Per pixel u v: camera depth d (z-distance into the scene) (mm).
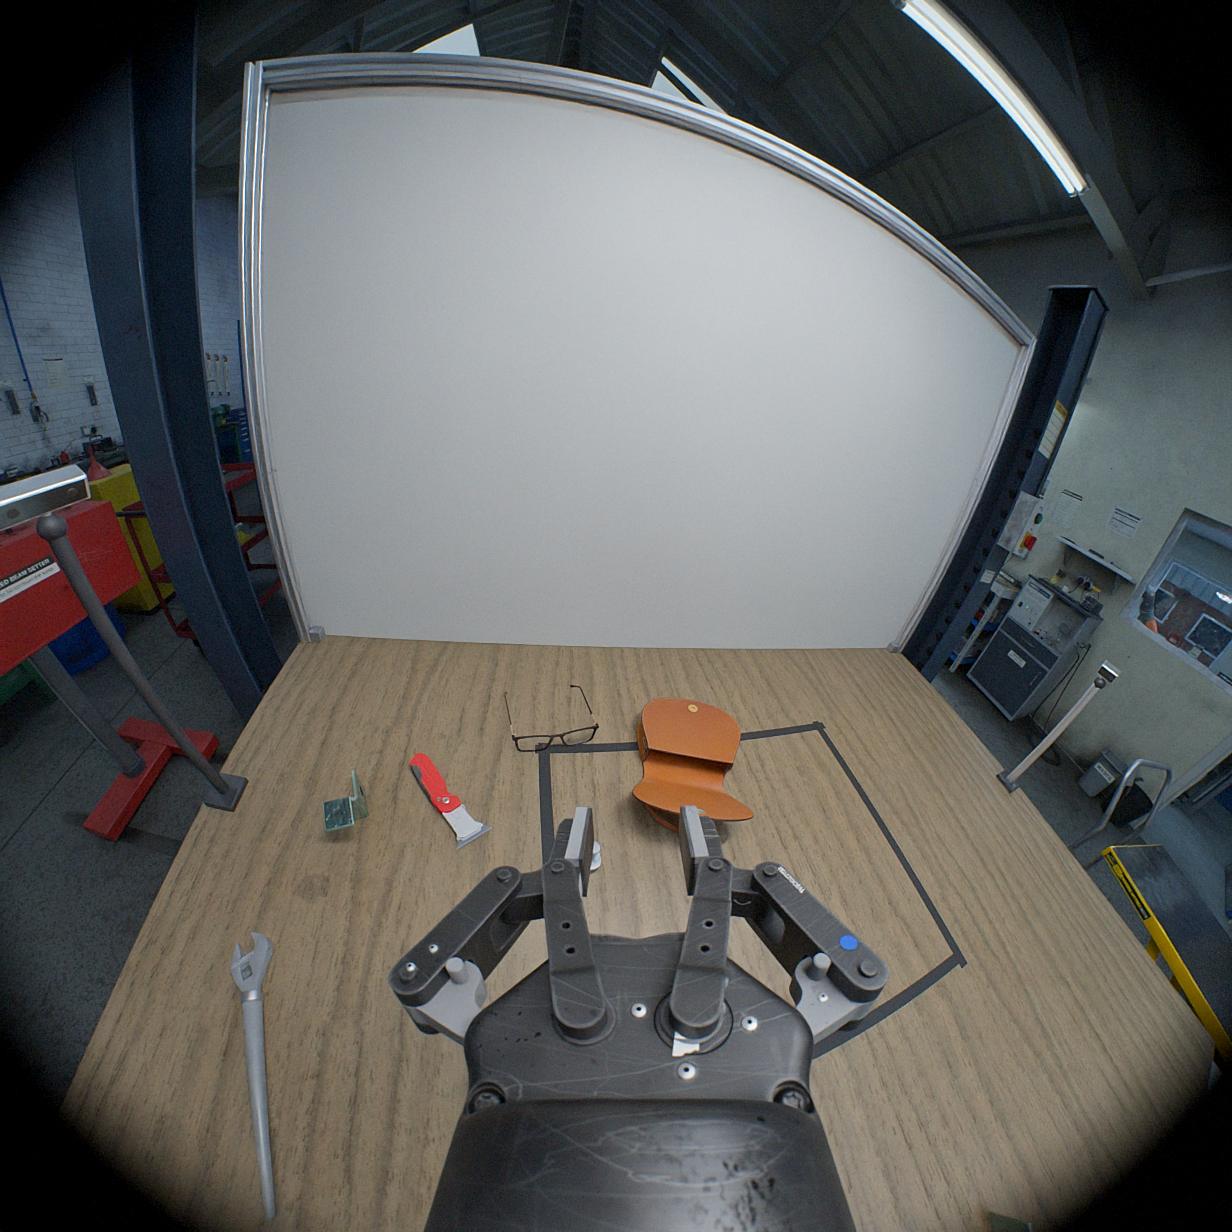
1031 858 460
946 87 924
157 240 330
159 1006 140
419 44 1129
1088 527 1663
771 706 798
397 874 385
